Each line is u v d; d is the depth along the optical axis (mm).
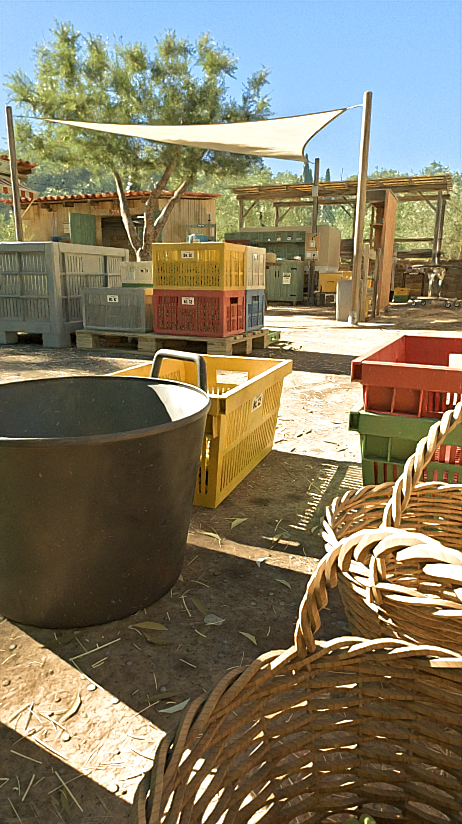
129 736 615
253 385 1260
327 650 484
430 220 21779
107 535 747
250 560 1001
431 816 469
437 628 569
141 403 1086
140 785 354
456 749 466
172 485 798
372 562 597
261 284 3893
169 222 13828
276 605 864
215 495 1204
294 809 466
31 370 2986
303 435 1798
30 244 3761
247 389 1220
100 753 593
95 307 3713
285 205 15089
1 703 657
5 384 1008
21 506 708
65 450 678
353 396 2403
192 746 603
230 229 20178
